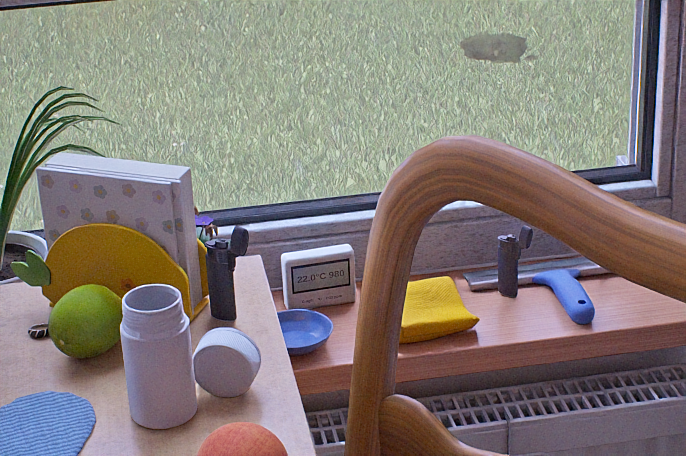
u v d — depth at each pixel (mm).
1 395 1156
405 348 1571
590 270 1691
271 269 1688
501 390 1624
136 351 1076
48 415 1120
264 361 1187
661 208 1742
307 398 1628
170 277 1221
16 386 1167
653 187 1736
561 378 1675
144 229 1219
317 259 1629
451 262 1724
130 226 1222
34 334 1232
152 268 1224
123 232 1218
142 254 1221
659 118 1702
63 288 1266
